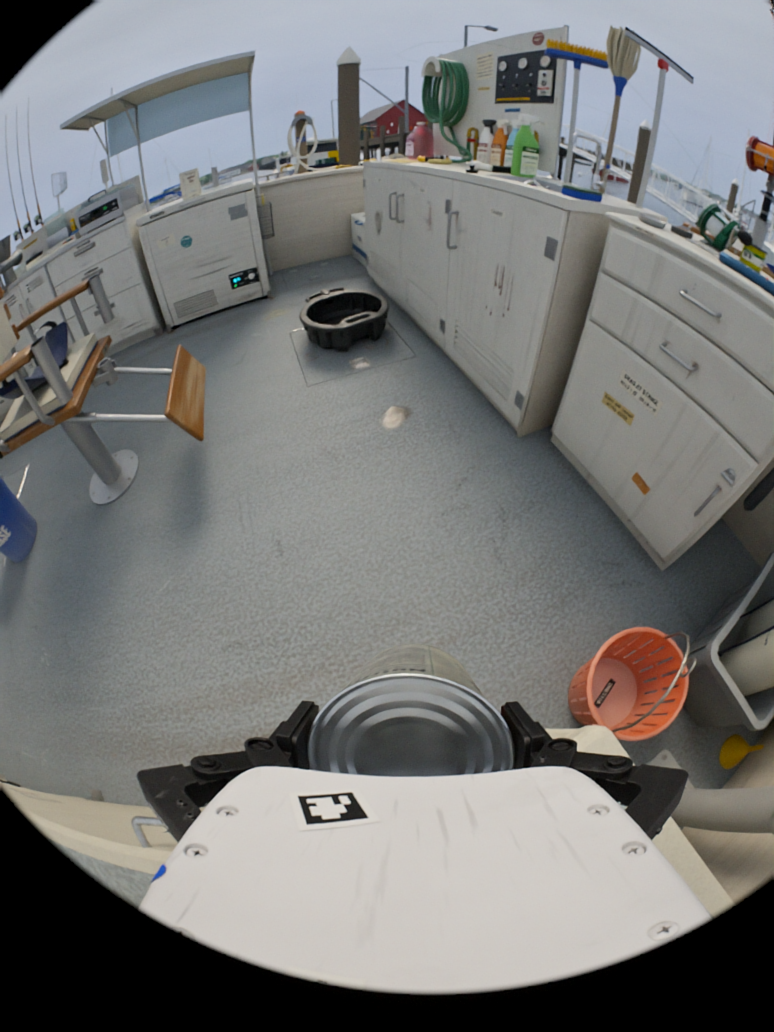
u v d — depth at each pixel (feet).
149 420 3.080
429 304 5.356
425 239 4.703
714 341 1.967
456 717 0.359
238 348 5.758
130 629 2.398
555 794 0.176
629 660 2.439
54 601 2.284
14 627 1.768
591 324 3.042
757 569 2.997
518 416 4.170
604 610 2.901
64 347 2.551
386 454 4.168
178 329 6.440
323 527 3.474
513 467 4.088
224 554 3.160
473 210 3.489
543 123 3.498
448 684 0.379
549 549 3.372
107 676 1.964
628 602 2.936
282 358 5.504
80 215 3.520
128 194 4.283
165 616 2.593
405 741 0.342
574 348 3.724
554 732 1.005
